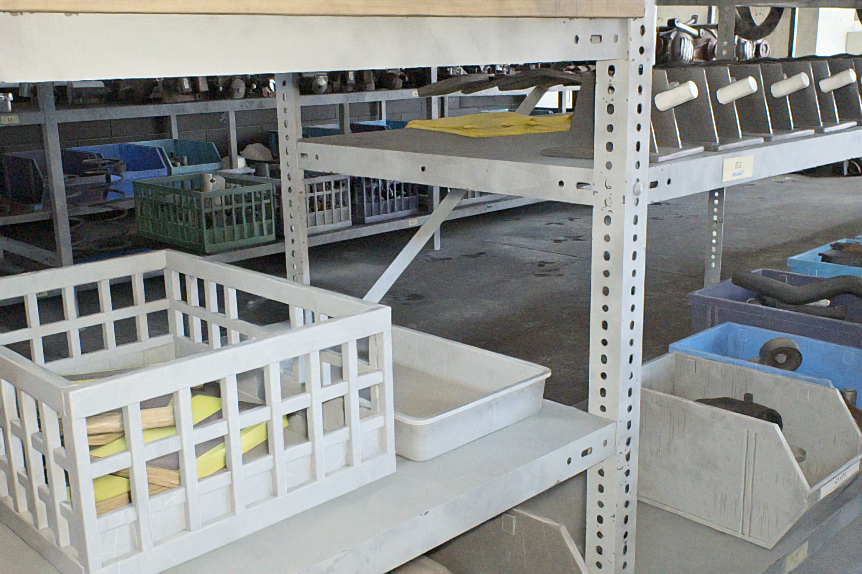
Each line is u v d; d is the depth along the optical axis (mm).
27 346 2895
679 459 1506
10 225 4956
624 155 962
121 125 5386
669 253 3984
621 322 1003
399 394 1114
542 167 1044
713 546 1436
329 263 3930
